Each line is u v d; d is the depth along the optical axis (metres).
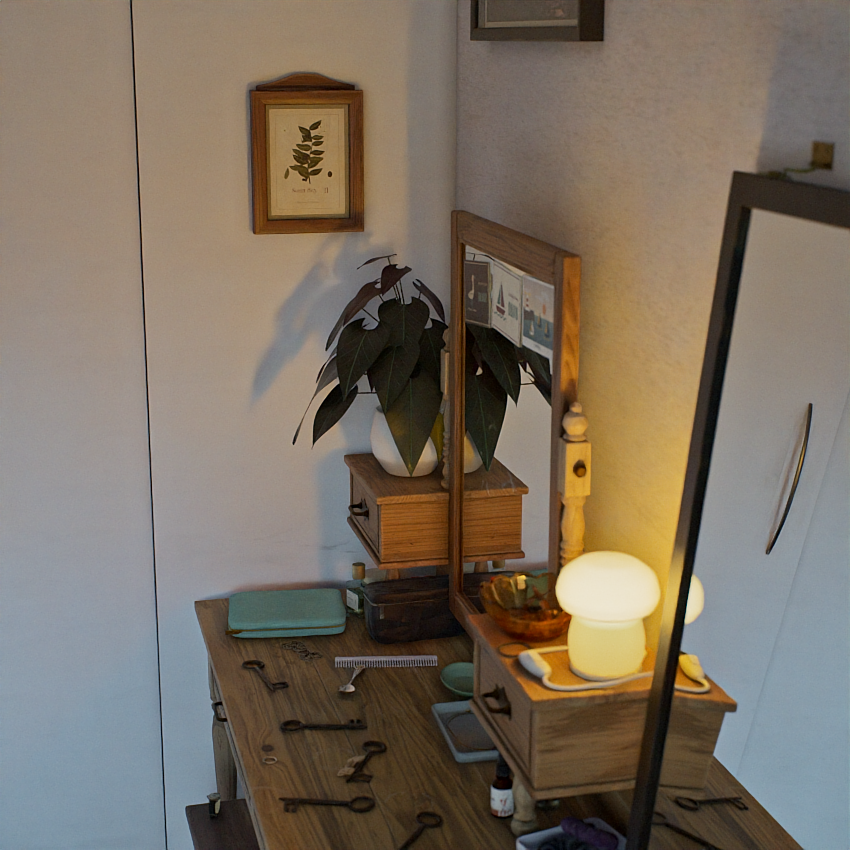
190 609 3.093
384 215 3.003
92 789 3.144
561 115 2.396
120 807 3.168
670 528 2.066
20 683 3.057
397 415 2.771
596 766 1.953
